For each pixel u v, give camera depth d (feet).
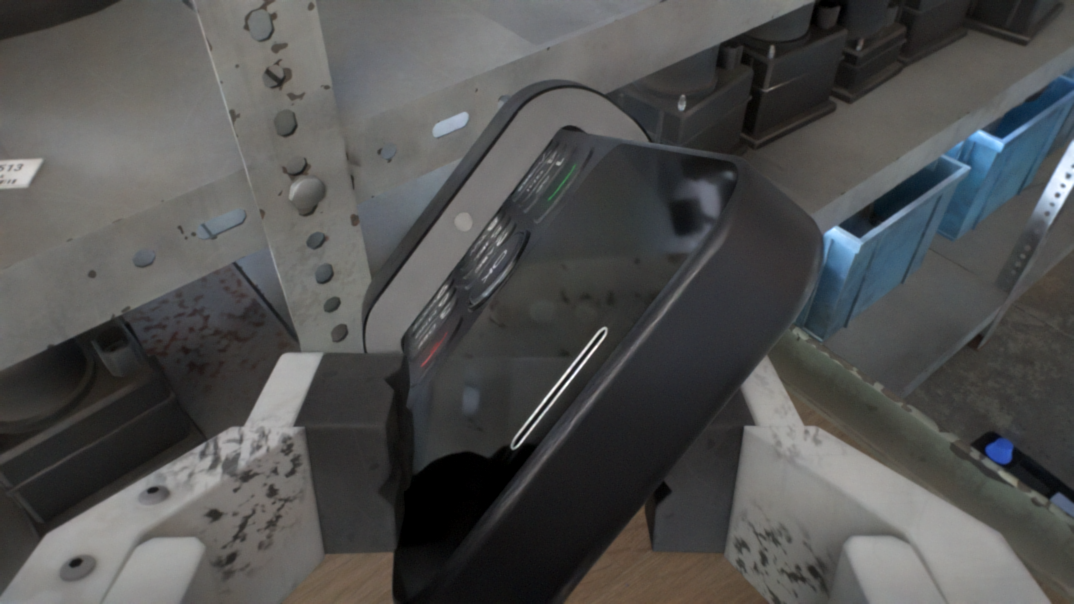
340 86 1.120
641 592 0.969
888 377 4.344
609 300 0.269
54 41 1.224
